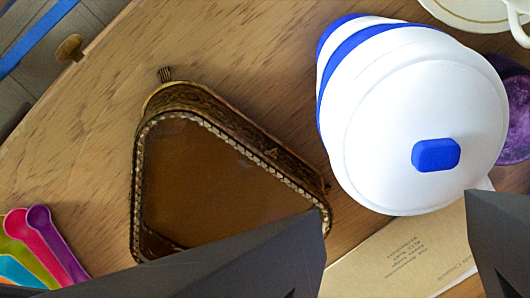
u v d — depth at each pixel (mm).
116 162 331
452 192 207
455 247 396
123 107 309
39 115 307
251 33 290
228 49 295
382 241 384
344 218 373
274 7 283
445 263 406
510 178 367
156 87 304
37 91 1201
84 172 333
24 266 353
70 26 1121
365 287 412
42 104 303
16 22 1099
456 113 183
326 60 242
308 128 328
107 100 306
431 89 178
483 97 183
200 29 287
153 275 52
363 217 374
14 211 338
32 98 1210
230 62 299
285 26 290
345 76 198
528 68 286
